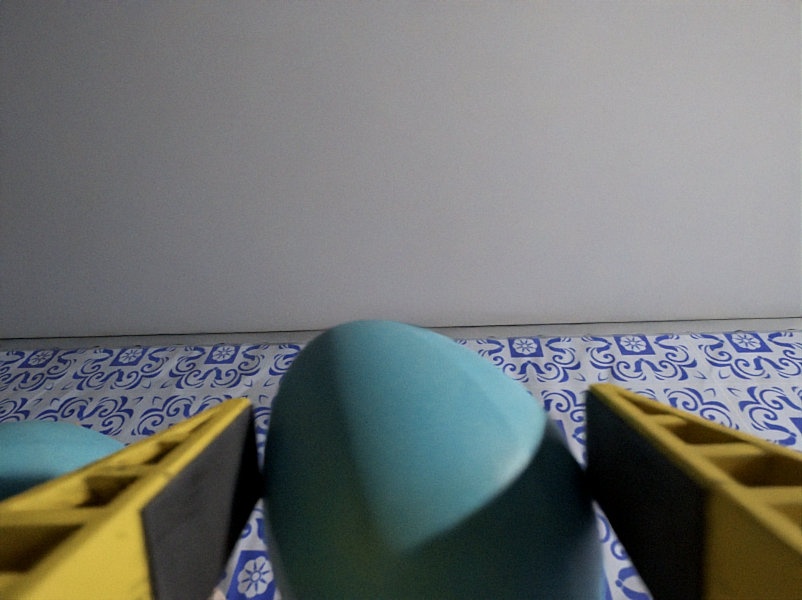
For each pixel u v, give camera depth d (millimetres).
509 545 73
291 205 527
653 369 505
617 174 489
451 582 71
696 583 58
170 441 79
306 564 79
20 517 58
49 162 520
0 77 480
